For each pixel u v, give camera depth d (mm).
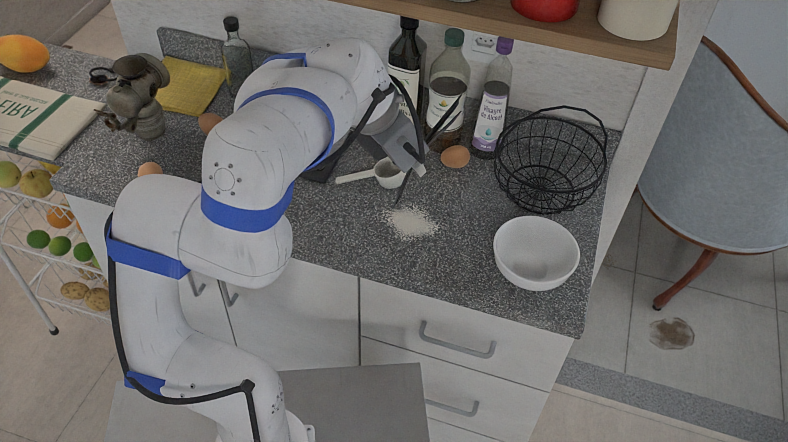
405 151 846
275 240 597
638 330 2123
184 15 1413
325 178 1244
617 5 872
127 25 1486
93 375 1964
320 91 635
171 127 1343
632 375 2018
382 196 1238
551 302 1095
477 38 1226
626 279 2253
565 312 1083
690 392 1988
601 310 2168
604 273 2267
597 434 1893
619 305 2183
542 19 909
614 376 2014
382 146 810
